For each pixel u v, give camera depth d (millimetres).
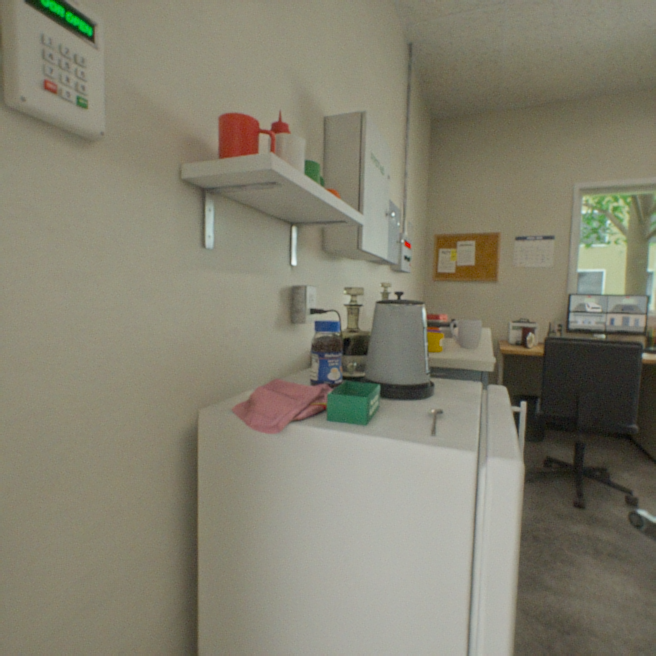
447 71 2804
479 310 3491
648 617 1354
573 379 2045
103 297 614
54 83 499
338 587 676
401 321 884
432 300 3635
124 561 675
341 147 1347
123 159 634
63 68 509
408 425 699
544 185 3248
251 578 743
